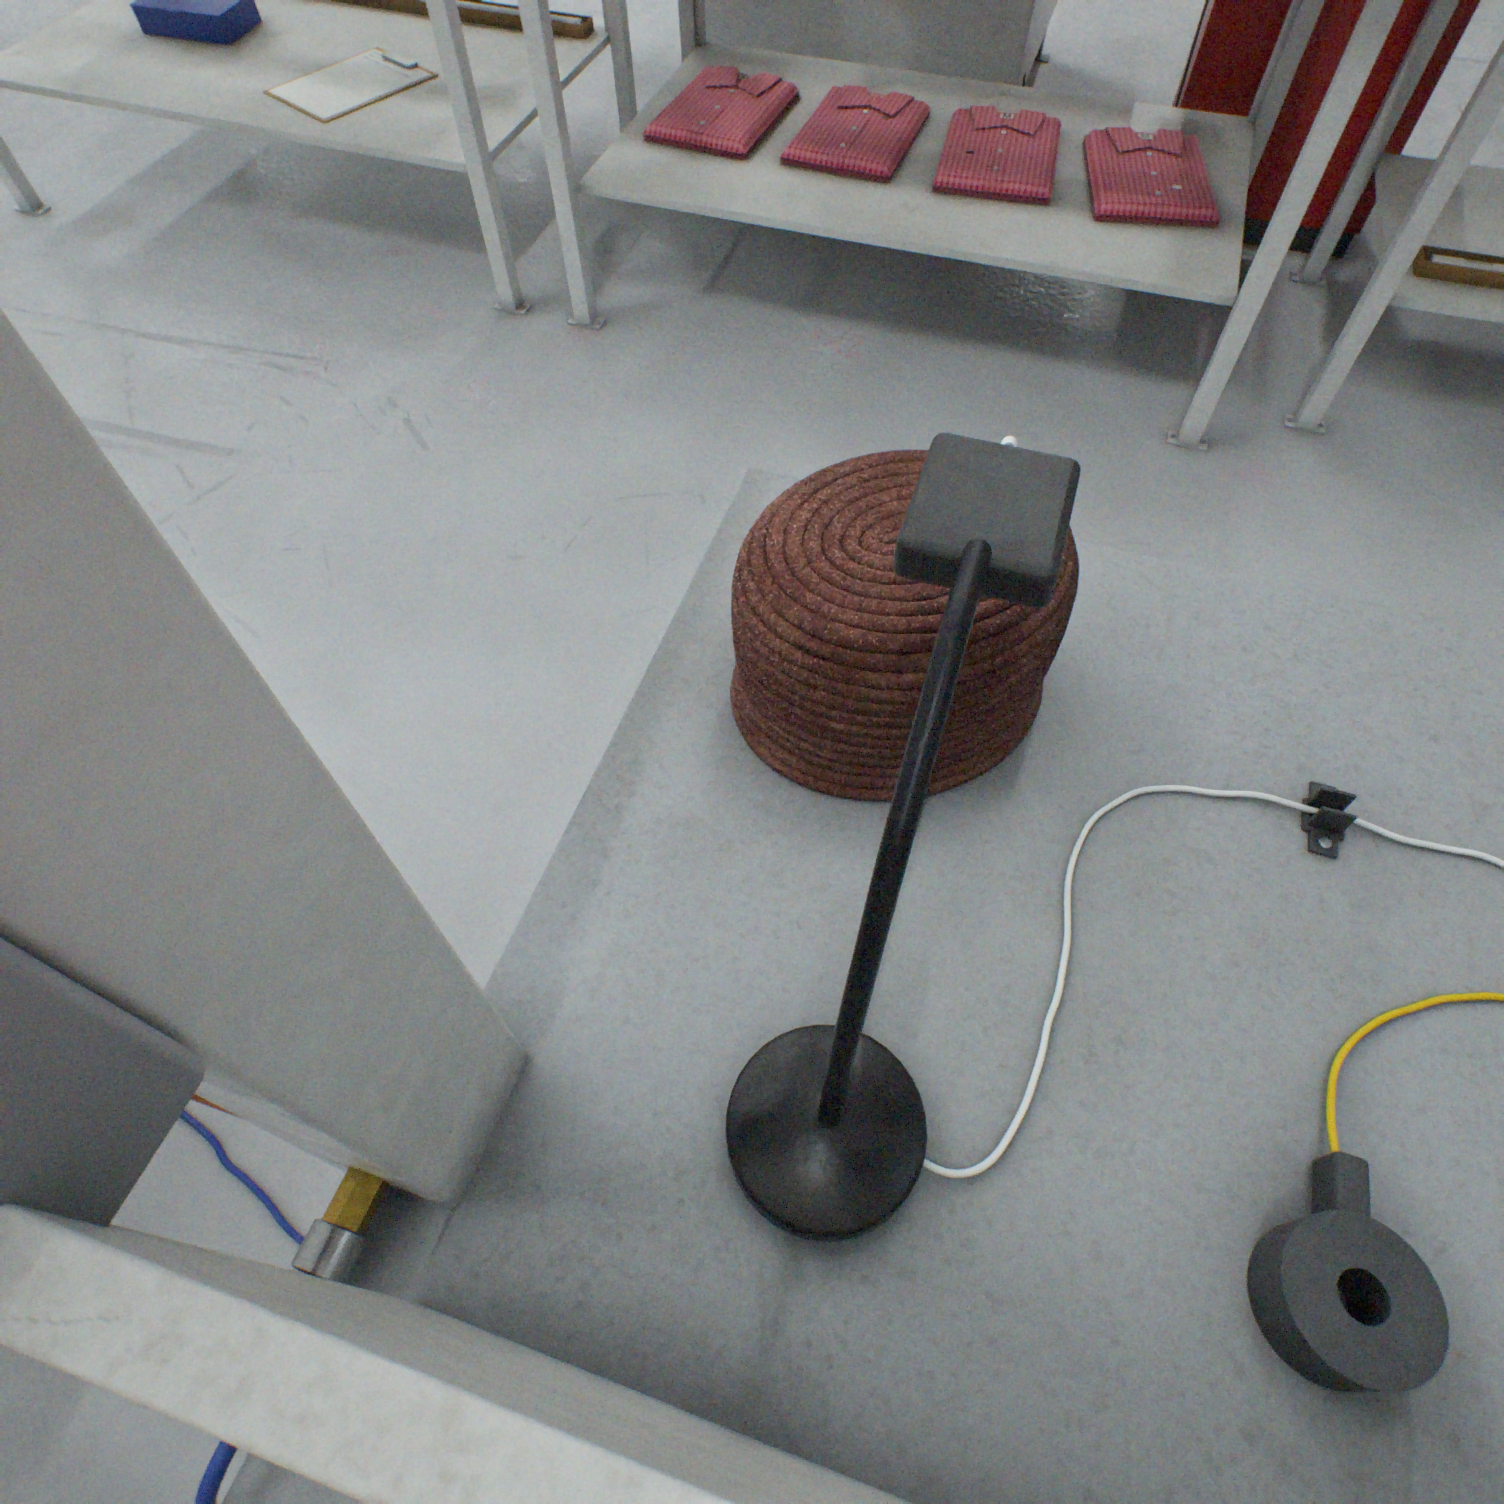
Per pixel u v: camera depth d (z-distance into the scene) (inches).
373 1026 13.32
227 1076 10.72
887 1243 18.00
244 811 9.64
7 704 6.95
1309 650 26.14
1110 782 23.74
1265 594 27.29
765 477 30.01
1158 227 74.45
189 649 8.42
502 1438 6.75
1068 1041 20.14
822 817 23.15
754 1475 9.24
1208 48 84.06
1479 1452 16.31
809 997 20.64
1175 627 26.59
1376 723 24.77
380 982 13.19
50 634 7.13
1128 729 24.64
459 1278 17.66
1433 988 20.82
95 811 7.92
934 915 21.72
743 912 21.75
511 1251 17.91
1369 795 23.56
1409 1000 20.67
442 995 15.20
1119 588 27.41
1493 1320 17.38
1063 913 21.77
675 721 24.73
